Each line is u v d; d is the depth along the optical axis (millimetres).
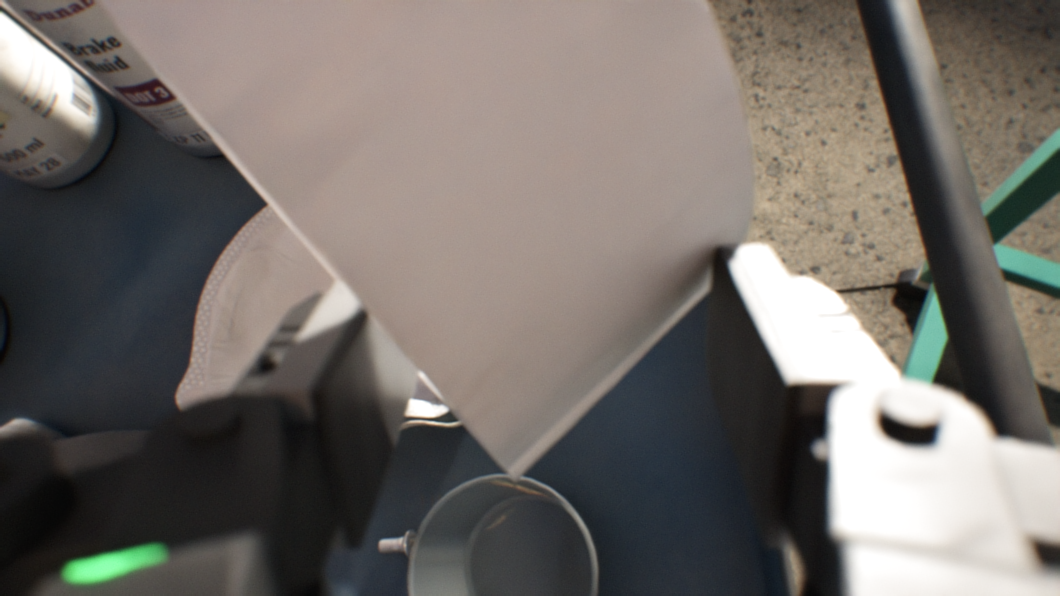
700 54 78
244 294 322
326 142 65
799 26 1339
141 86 328
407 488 317
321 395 70
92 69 317
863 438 57
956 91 1246
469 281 73
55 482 60
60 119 371
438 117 68
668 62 77
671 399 310
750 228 1228
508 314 77
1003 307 289
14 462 60
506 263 74
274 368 81
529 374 84
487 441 87
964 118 1228
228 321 314
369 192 66
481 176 70
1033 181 756
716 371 100
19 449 62
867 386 63
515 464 104
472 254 72
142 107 344
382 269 68
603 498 302
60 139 375
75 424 354
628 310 91
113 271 380
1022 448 62
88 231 391
